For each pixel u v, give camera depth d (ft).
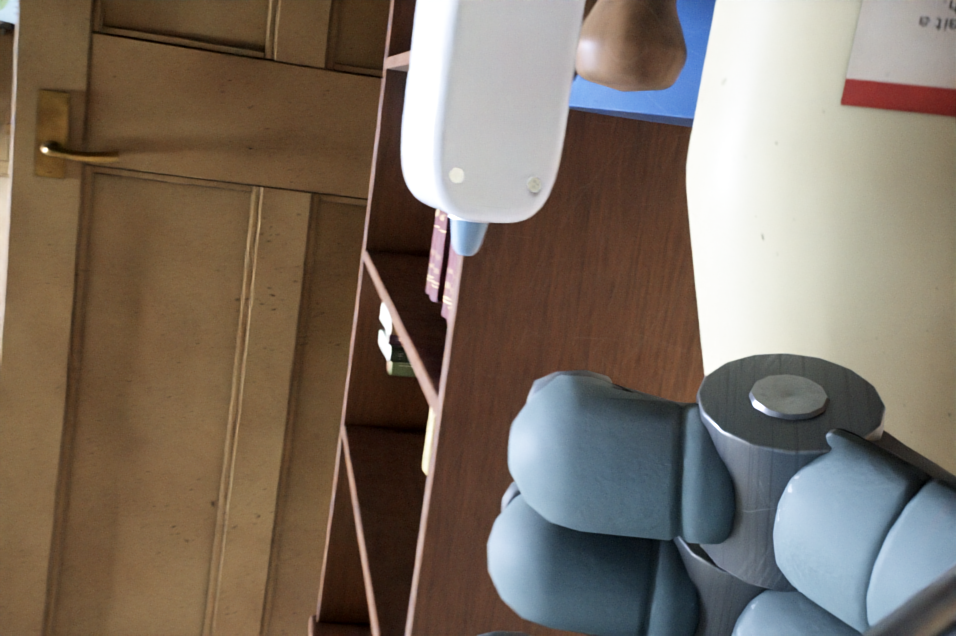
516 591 0.394
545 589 0.387
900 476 0.297
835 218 0.546
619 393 0.346
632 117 2.280
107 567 6.473
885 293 0.552
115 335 6.207
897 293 0.550
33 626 6.412
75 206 5.983
